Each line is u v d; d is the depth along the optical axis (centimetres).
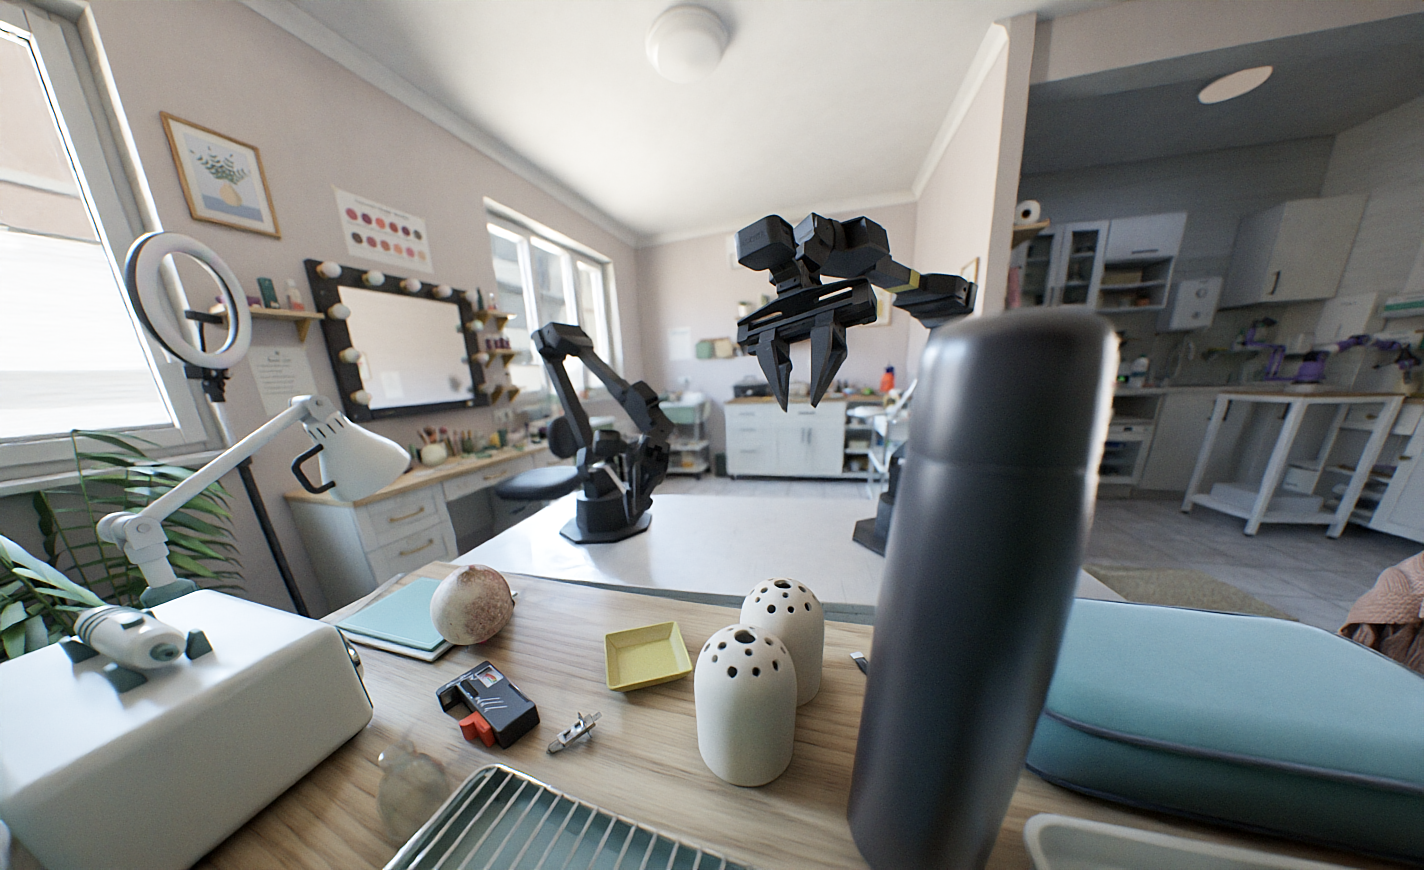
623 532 80.0
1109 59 145.4
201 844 21.5
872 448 283.9
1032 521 12.6
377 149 160.8
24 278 88.5
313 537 138.9
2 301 85.7
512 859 22.4
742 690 24.5
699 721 27.8
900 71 178.2
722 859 19.4
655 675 37.5
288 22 125.8
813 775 27.0
